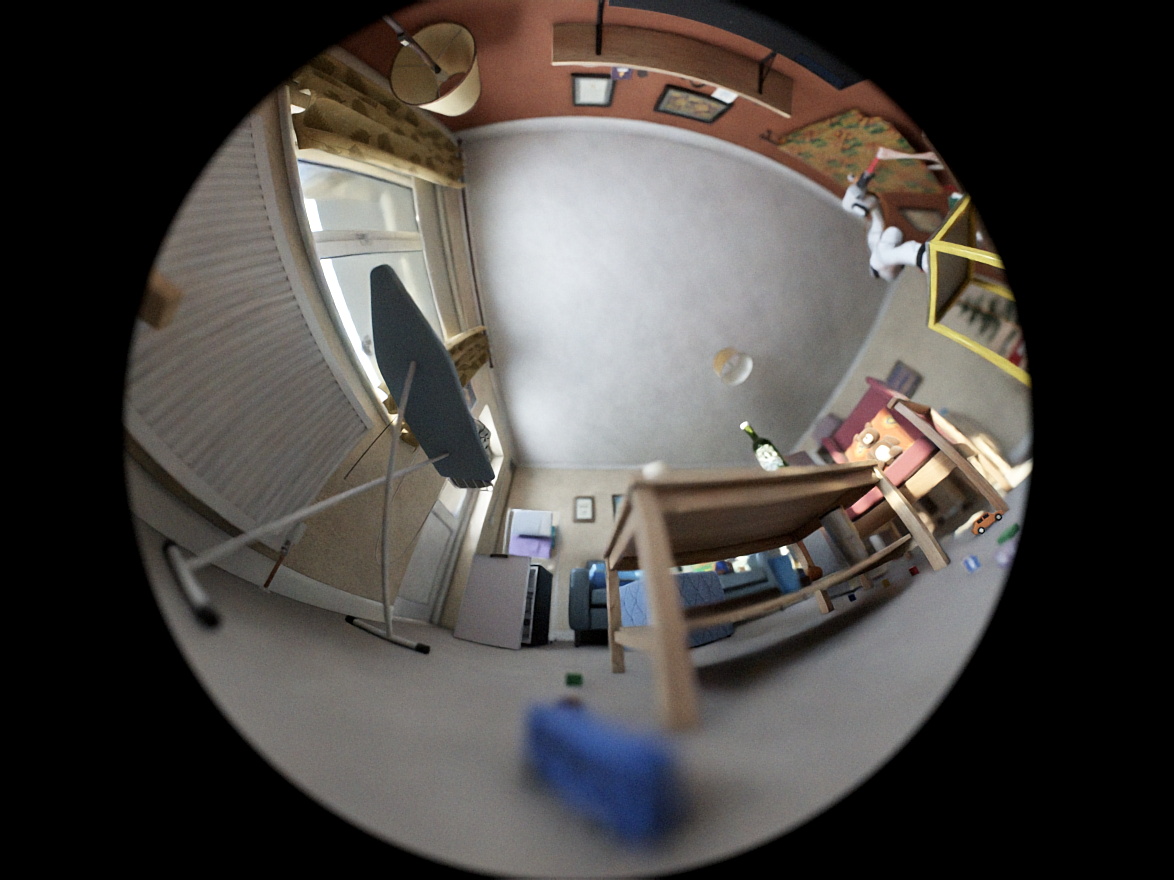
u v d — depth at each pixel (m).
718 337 2.051
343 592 0.558
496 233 1.466
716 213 1.274
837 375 2.174
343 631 0.330
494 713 0.192
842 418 2.257
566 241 1.536
